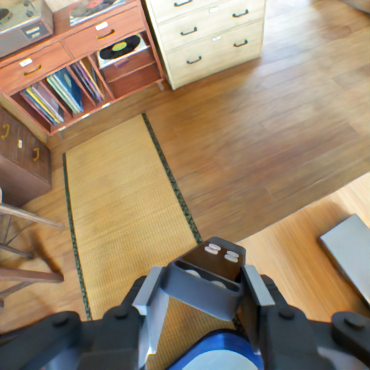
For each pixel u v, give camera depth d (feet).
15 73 3.223
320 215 0.847
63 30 3.109
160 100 4.794
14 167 3.376
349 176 3.256
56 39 3.081
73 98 4.238
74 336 0.183
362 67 4.273
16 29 2.861
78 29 3.097
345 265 0.709
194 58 4.369
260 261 0.815
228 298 0.246
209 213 3.422
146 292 0.259
